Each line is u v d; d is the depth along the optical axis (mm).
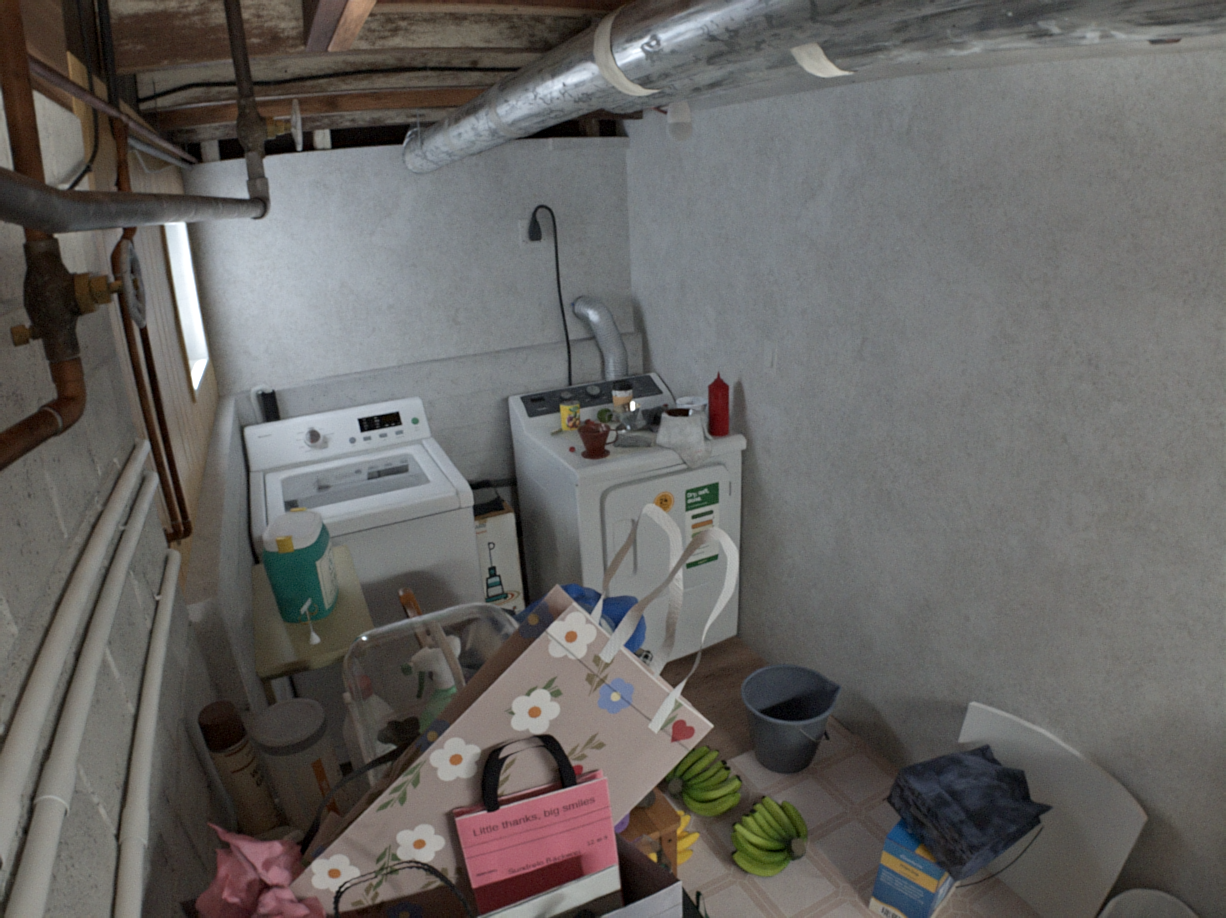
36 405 604
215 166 2362
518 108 1392
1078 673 1596
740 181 2419
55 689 508
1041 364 1557
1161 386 1301
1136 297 1311
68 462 677
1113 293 1356
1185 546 1306
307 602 1520
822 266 2156
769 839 1971
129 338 1026
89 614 648
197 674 1113
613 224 3157
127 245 463
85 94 718
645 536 2619
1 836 316
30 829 379
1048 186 1433
